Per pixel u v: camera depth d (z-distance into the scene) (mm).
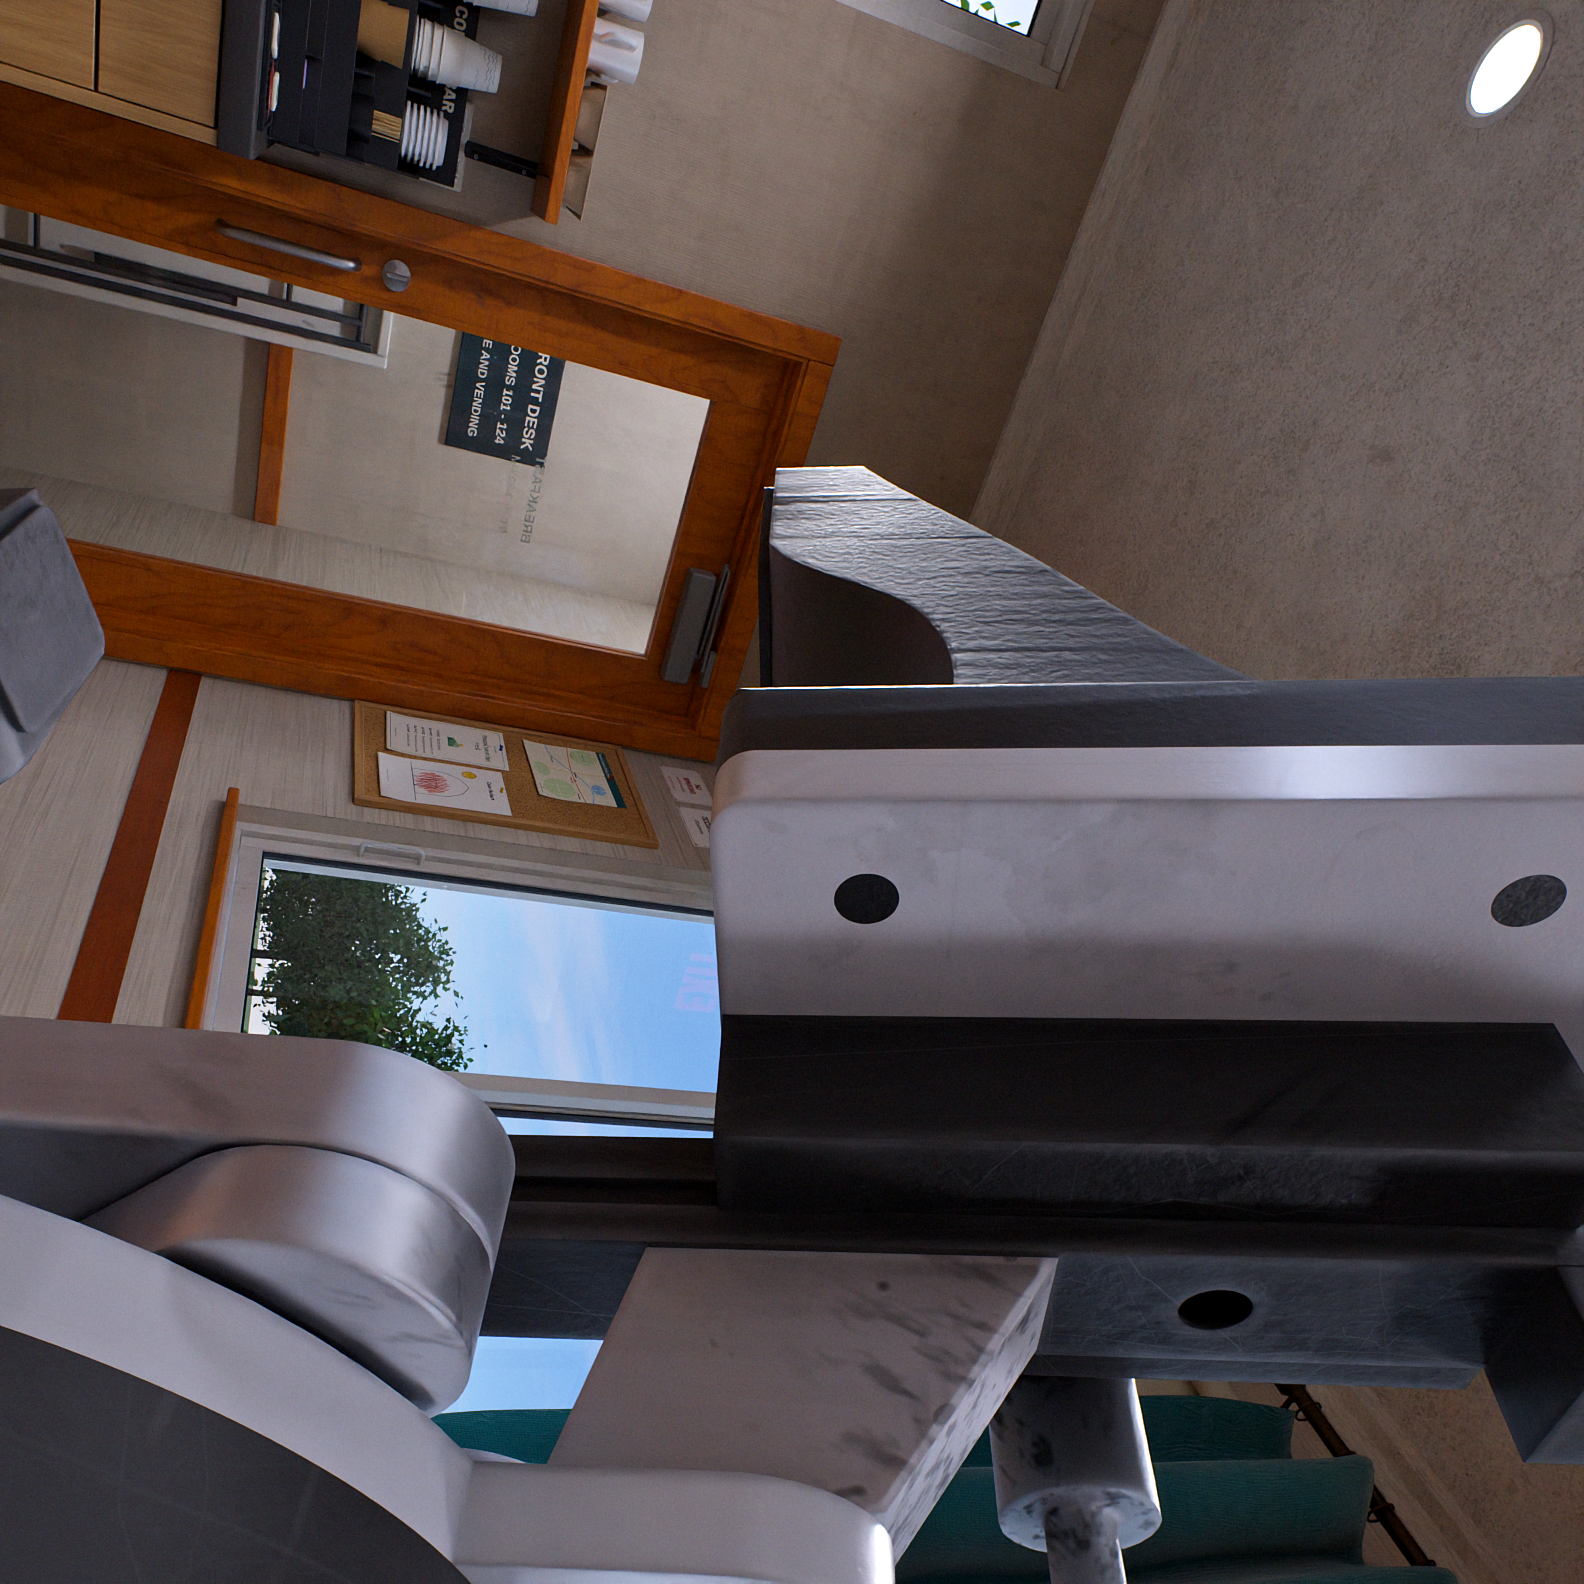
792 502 111
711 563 3105
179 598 2879
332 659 2994
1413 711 57
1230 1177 58
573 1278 63
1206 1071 59
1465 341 1902
